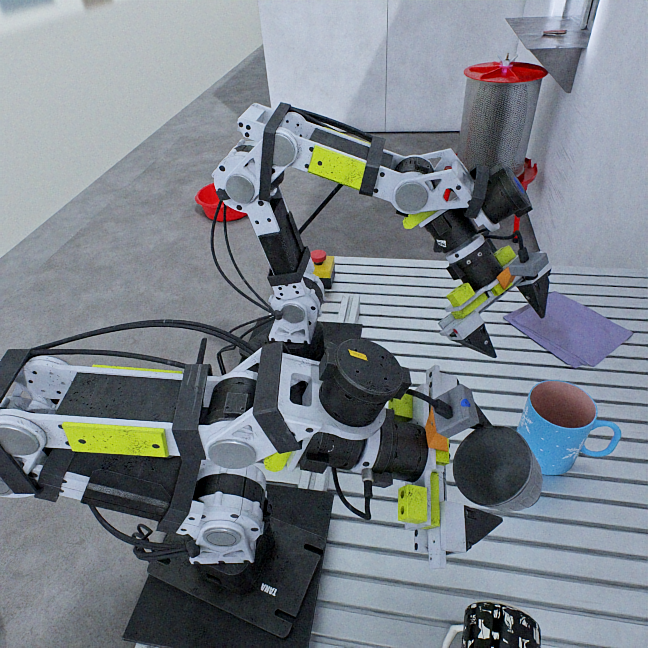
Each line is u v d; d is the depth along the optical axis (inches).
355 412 15.36
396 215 117.34
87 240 117.68
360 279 46.76
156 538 58.76
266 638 22.23
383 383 15.02
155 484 19.09
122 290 100.18
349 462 17.25
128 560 56.91
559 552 26.06
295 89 157.90
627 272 44.89
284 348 17.28
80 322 92.76
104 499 18.40
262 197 26.13
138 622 23.08
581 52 83.31
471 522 17.56
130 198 134.74
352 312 40.46
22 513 62.47
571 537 26.63
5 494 17.81
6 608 53.63
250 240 112.59
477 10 135.62
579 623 23.44
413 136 157.58
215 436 15.69
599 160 72.41
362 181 24.49
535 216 107.27
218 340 86.15
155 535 59.06
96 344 87.45
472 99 90.34
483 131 93.13
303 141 23.96
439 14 137.74
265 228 27.78
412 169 24.17
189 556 22.43
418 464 17.67
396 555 26.96
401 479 18.12
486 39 139.85
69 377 17.42
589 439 31.36
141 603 23.73
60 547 58.65
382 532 27.54
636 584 24.65
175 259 108.25
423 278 46.22
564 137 89.96
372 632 23.73
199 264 105.99
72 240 118.17
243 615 22.68
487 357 37.63
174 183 140.75
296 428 15.27
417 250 104.69
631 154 61.90
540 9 113.90
